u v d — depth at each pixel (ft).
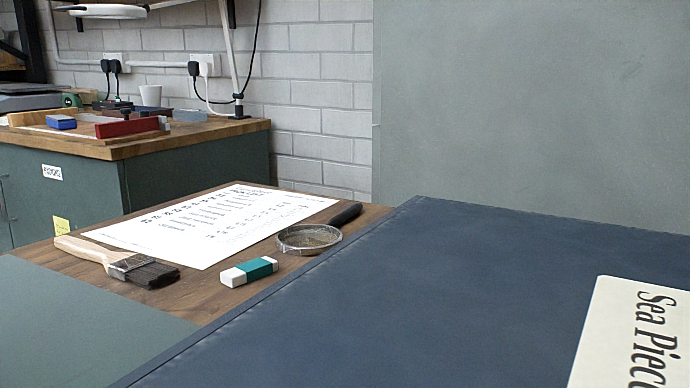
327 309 1.335
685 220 2.432
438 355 1.136
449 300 1.379
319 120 5.454
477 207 2.166
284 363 1.111
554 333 1.221
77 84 7.547
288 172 5.848
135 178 4.332
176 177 4.700
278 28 5.451
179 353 1.152
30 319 1.502
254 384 1.043
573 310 1.326
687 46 2.273
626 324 1.260
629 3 2.346
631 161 2.490
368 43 4.943
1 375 1.250
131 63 6.712
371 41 4.921
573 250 1.710
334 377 1.063
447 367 1.094
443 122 2.940
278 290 1.441
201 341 1.196
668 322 1.270
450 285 1.465
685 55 2.284
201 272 1.824
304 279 1.508
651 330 1.234
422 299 1.385
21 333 1.430
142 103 6.892
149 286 1.693
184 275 1.801
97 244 2.090
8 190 5.219
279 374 1.074
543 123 2.658
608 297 1.394
